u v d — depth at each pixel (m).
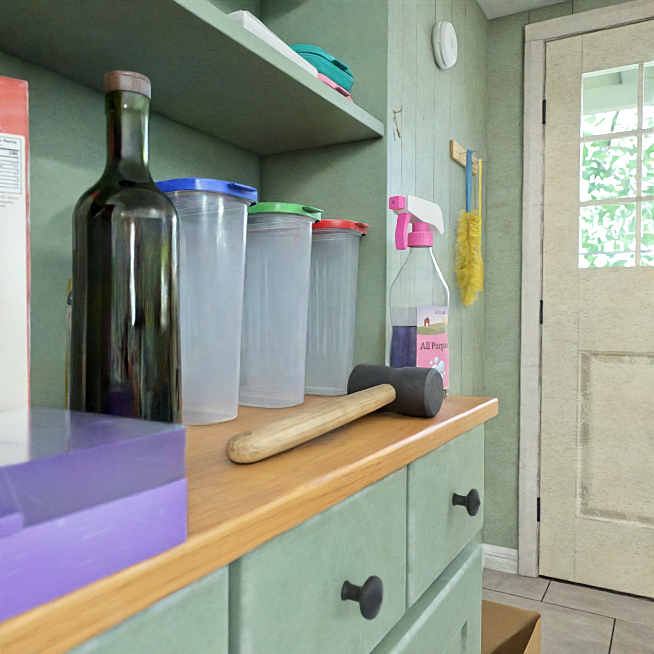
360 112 0.829
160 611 0.297
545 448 2.253
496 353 2.338
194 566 0.303
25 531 0.224
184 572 0.297
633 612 2.007
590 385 2.177
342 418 0.557
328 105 0.769
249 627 0.361
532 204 2.250
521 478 2.281
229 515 0.336
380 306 0.905
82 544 0.245
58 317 0.681
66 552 0.239
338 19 0.934
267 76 0.678
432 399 0.661
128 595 0.266
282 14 0.985
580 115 2.178
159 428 0.293
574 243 2.193
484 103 2.306
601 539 2.162
